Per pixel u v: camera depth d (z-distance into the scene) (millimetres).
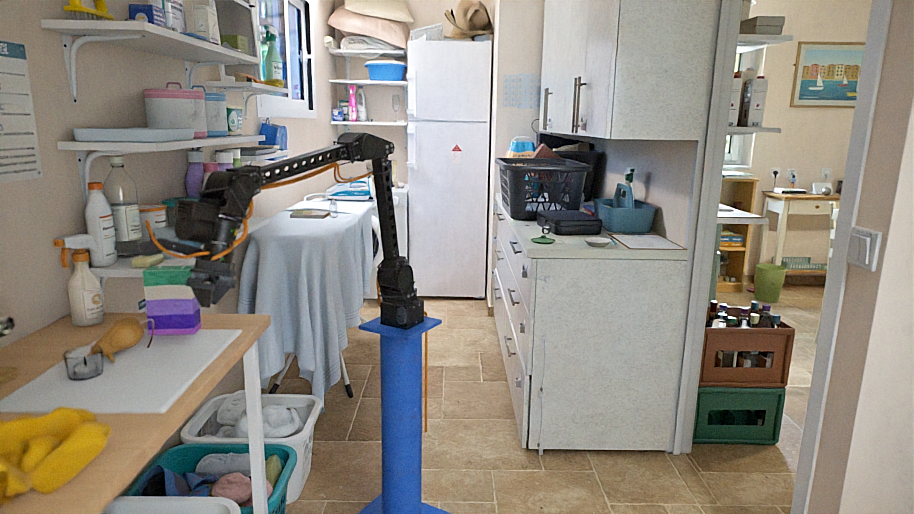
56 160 1448
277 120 3253
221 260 1132
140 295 1847
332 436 2616
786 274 5267
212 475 1823
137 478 1846
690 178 2304
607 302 2346
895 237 1257
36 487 782
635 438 2479
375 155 1476
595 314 2357
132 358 1212
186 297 1328
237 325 1419
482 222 4501
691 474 2378
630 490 2268
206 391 1114
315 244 2485
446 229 4500
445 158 4382
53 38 1432
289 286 2516
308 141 3955
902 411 1347
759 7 4772
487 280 4615
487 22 4265
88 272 1391
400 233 4483
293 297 2513
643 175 2873
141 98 1837
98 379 1113
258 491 1560
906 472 1381
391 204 1604
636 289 2335
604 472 2381
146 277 1309
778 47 4841
